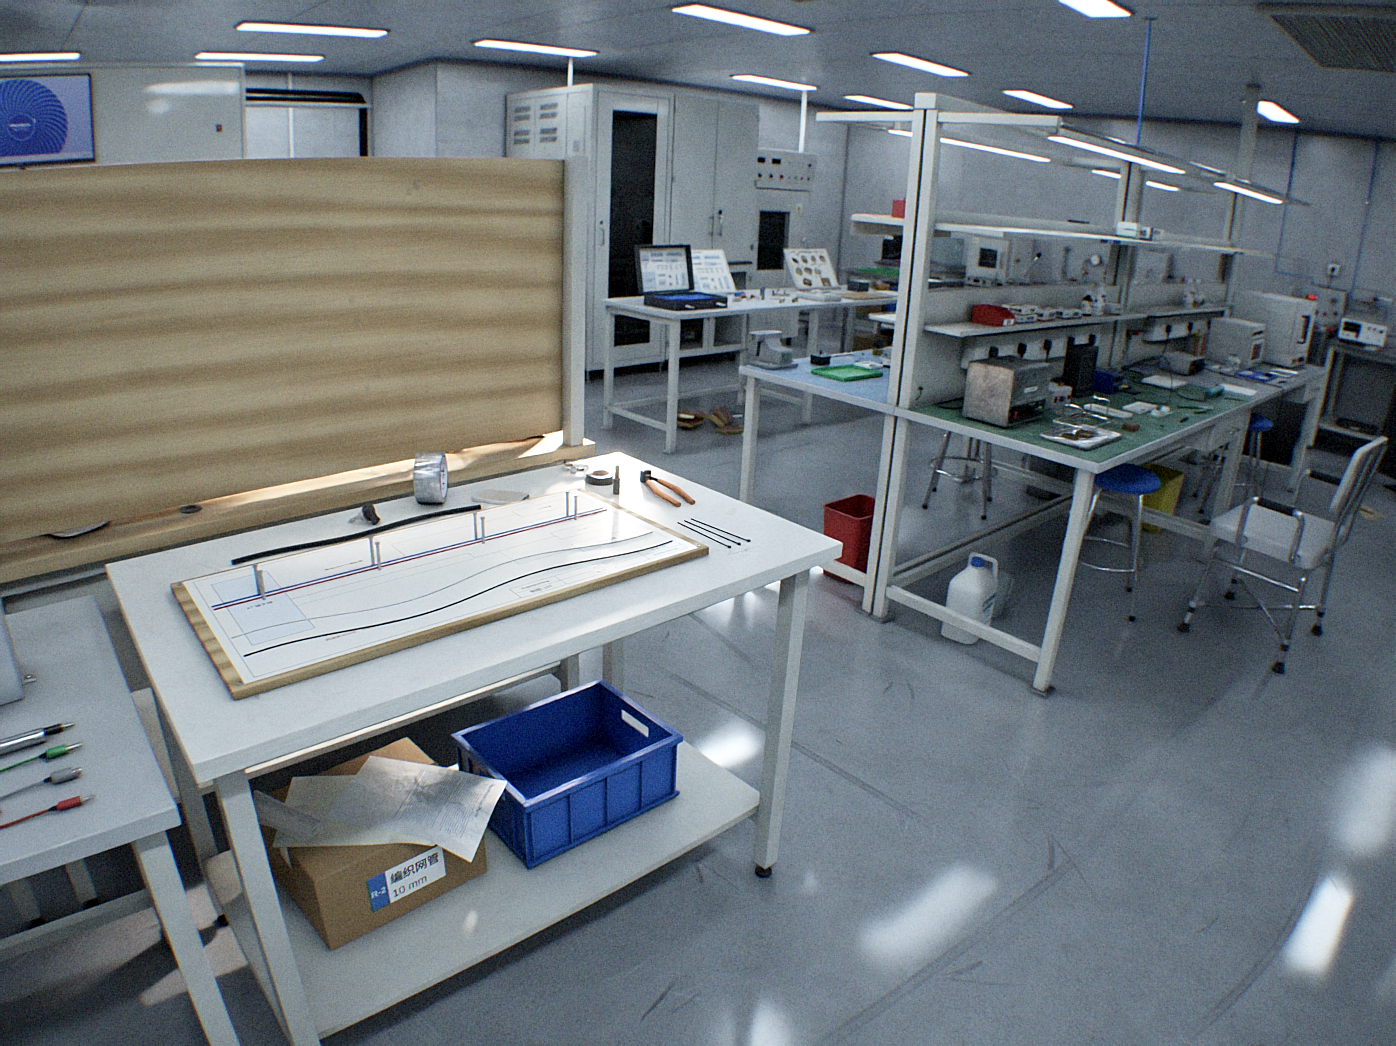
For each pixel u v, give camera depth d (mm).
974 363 2800
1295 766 2377
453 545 1554
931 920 1863
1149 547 4031
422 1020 1555
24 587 1457
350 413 1831
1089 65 4975
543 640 1288
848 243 9834
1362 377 6170
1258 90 4656
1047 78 5721
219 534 1699
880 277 6649
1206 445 3297
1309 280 6329
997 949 1776
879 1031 1581
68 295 1387
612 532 1648
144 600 1322
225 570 1412
